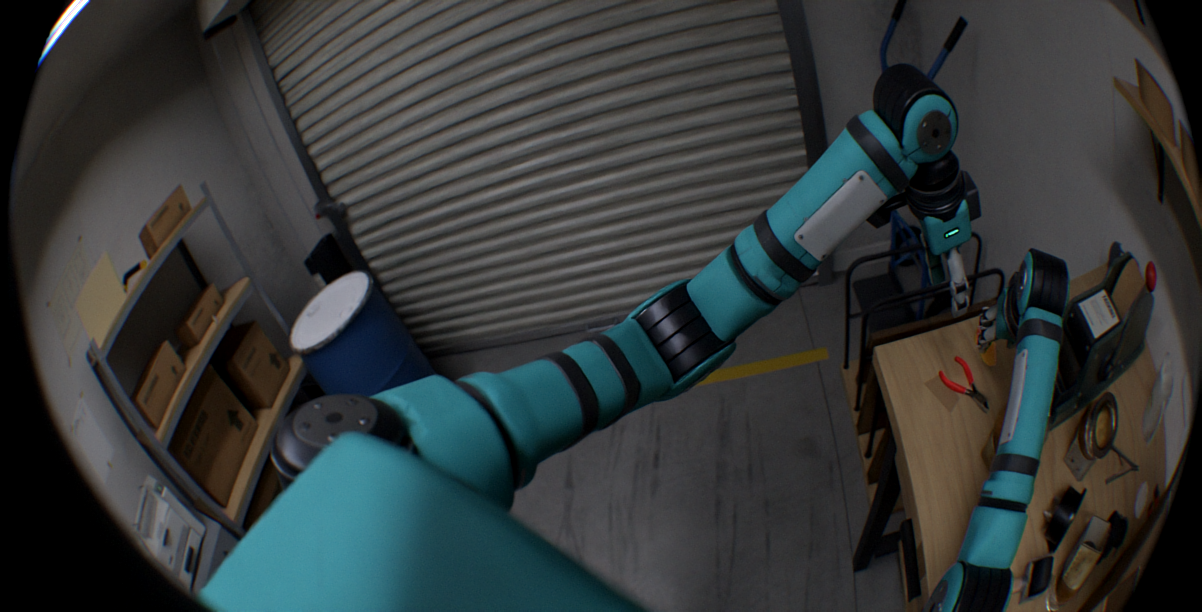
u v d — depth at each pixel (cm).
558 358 37.2
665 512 154.4
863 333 130.5
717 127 173.6
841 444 148.6
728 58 155.9
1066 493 28.2
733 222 195.3
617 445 182.2
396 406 29.7
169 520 83.9
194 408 122.2
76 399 62.4
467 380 33.6
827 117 168.9
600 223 202.5
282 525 13.8
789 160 176.3
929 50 134.0
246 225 202.2
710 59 157.0
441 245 214.7
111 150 97.0
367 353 169.8
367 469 15.0
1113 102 32.8
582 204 197.1
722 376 190.2
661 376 42.7
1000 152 104.3
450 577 11.1
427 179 196.4
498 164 189.7
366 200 204.7
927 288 119.2
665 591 132.1
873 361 69.2
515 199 199.6
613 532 154.5
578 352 38.7
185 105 151.5
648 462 172.1
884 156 33.0
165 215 119.5
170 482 118.0
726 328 43.7
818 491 139.5
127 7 56.9
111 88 85.3
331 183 199.7
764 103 165.0
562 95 170.8
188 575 80.5
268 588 11.4
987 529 25.7
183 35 137.4
